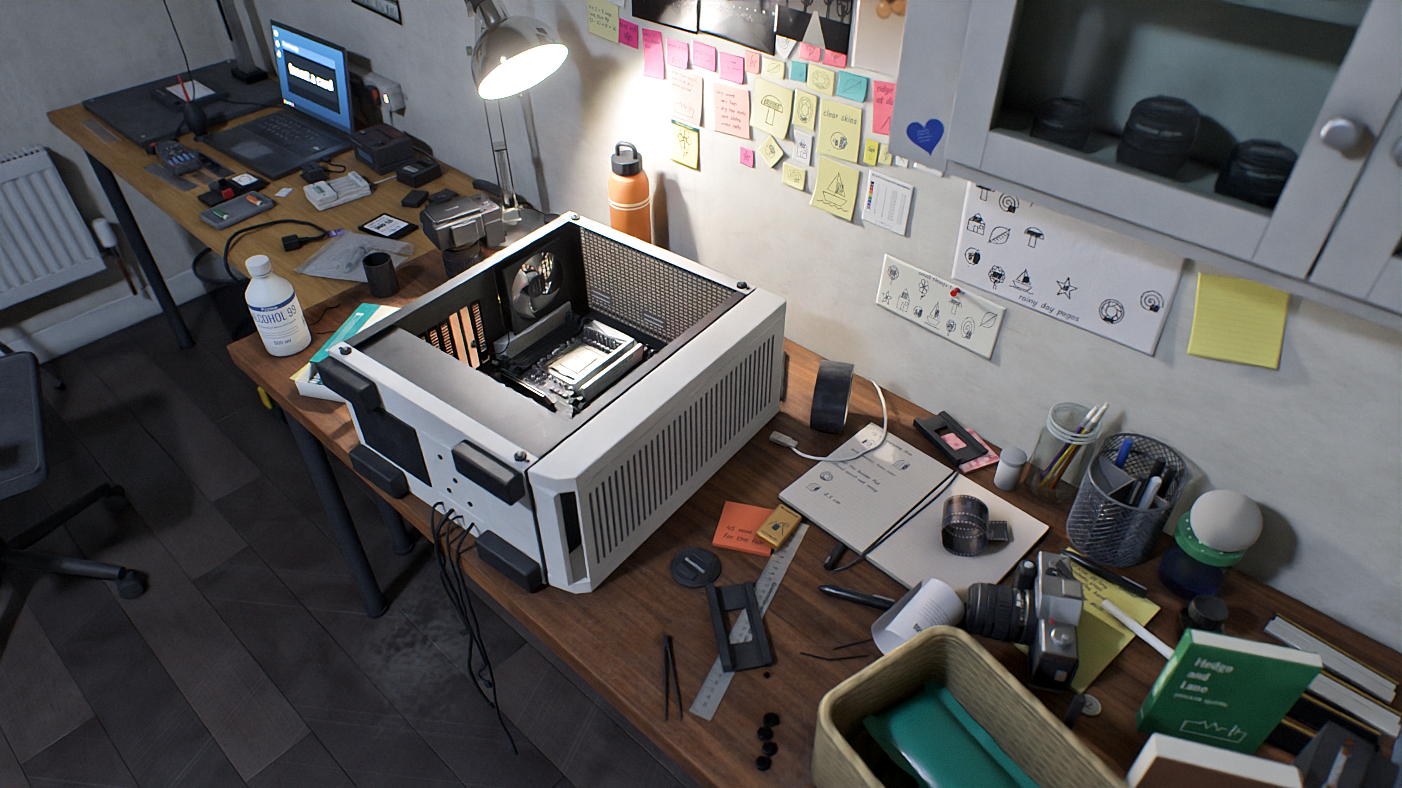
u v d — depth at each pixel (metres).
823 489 1.220
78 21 2.382
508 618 1.968
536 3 1.544
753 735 0.958
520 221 1.758
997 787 0.877
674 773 1.697
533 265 1.365
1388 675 1.005
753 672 1.016
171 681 1.858
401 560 2.094
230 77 2.368
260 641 1.929
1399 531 0.977
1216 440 1.073
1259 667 0.847
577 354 1.396
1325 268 0.723
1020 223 1.109
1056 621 0.974
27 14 2.296
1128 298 1.059
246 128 2.127
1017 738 0.893
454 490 1.134
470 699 1.819
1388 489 0.963
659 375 1.102
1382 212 0.677
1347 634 1.047
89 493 2.149
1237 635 1.047
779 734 0.959
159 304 2.857
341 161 2.022
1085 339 1.128
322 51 2.005
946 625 1.011
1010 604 1.004
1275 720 0.890
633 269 1.391
